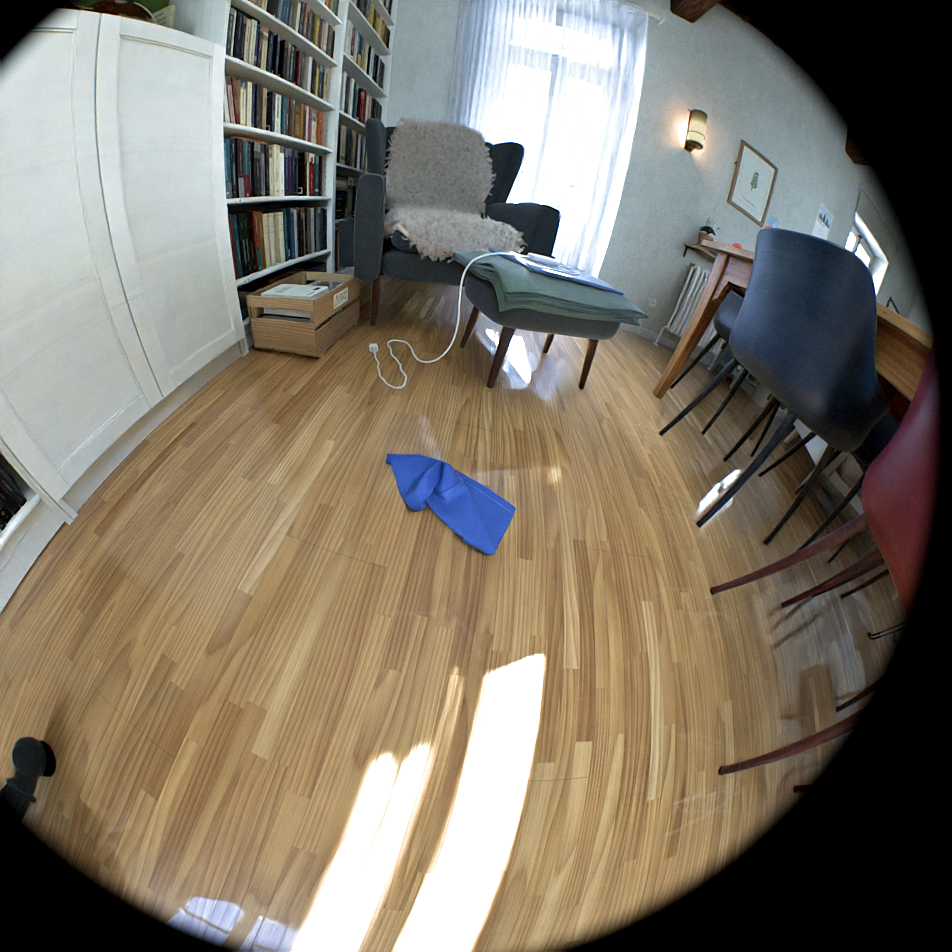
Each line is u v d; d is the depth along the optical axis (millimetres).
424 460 655
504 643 392
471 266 820
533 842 137
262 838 133
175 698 260
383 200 867
